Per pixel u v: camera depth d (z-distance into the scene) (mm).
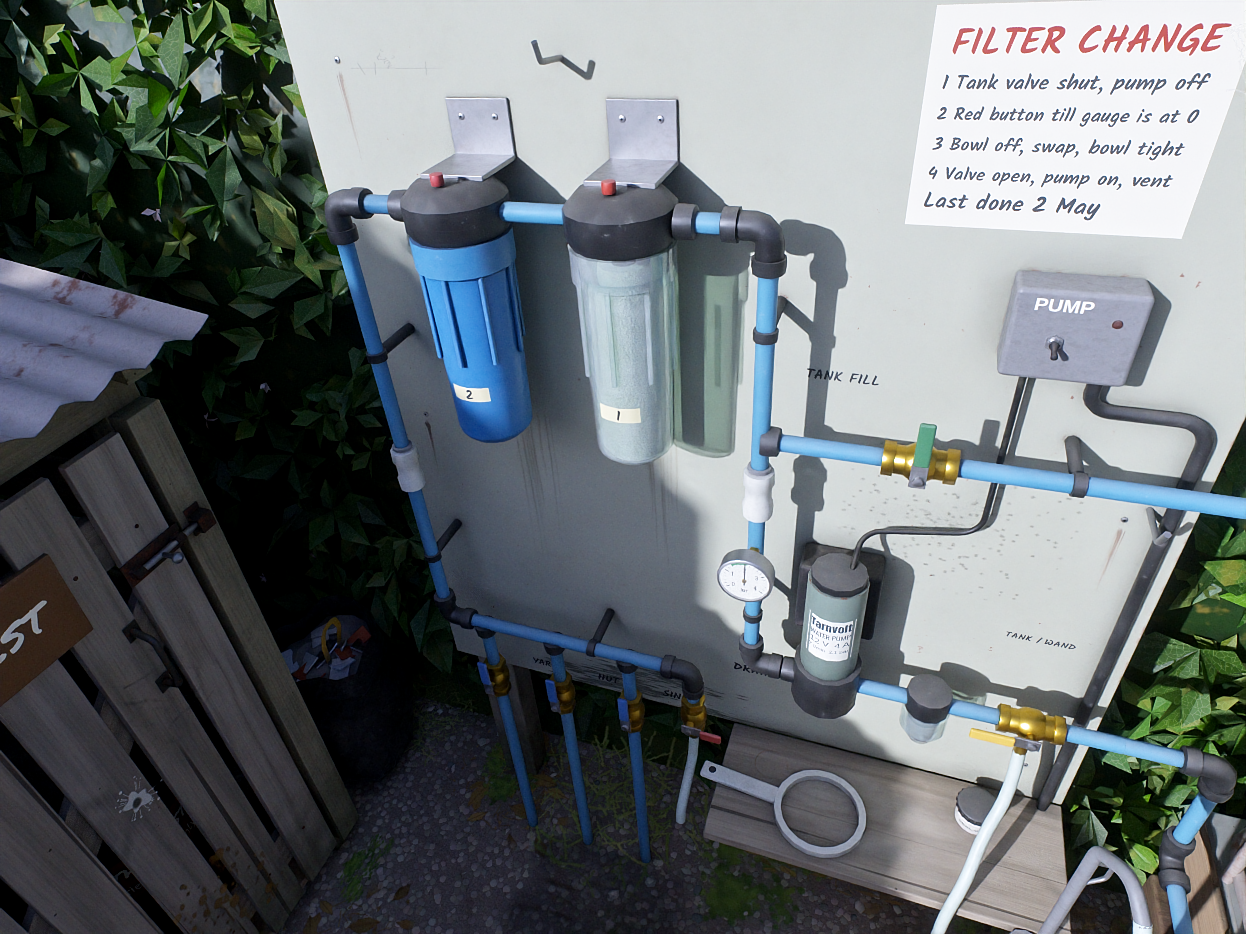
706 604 1278
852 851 1231
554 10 831
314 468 1778
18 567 949
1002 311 853
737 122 833
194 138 1356
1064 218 780
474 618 1366
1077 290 773
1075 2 681
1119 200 755
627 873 1646
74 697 1043
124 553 1082
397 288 1118
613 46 831
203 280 1562
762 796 1302
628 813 1750
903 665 1207
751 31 779
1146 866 1473
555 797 1792
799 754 1371
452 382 1011
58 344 991
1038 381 883
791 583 1188
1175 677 1251
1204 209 737
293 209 1358
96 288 1084
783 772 1346
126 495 1071
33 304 1035
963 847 1224
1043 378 830
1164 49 679
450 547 1420
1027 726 1054
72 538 1008
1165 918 1289
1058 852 1208
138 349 989
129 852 1164
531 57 867
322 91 978
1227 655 1211
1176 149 717
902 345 913
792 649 1270
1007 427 903
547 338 1079
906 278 867
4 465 949
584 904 1602
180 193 1395
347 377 1516
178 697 1206
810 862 1222
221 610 1270
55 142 1477
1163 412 843
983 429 939
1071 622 1056
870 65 761
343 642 1739
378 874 1680
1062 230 787
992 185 785
